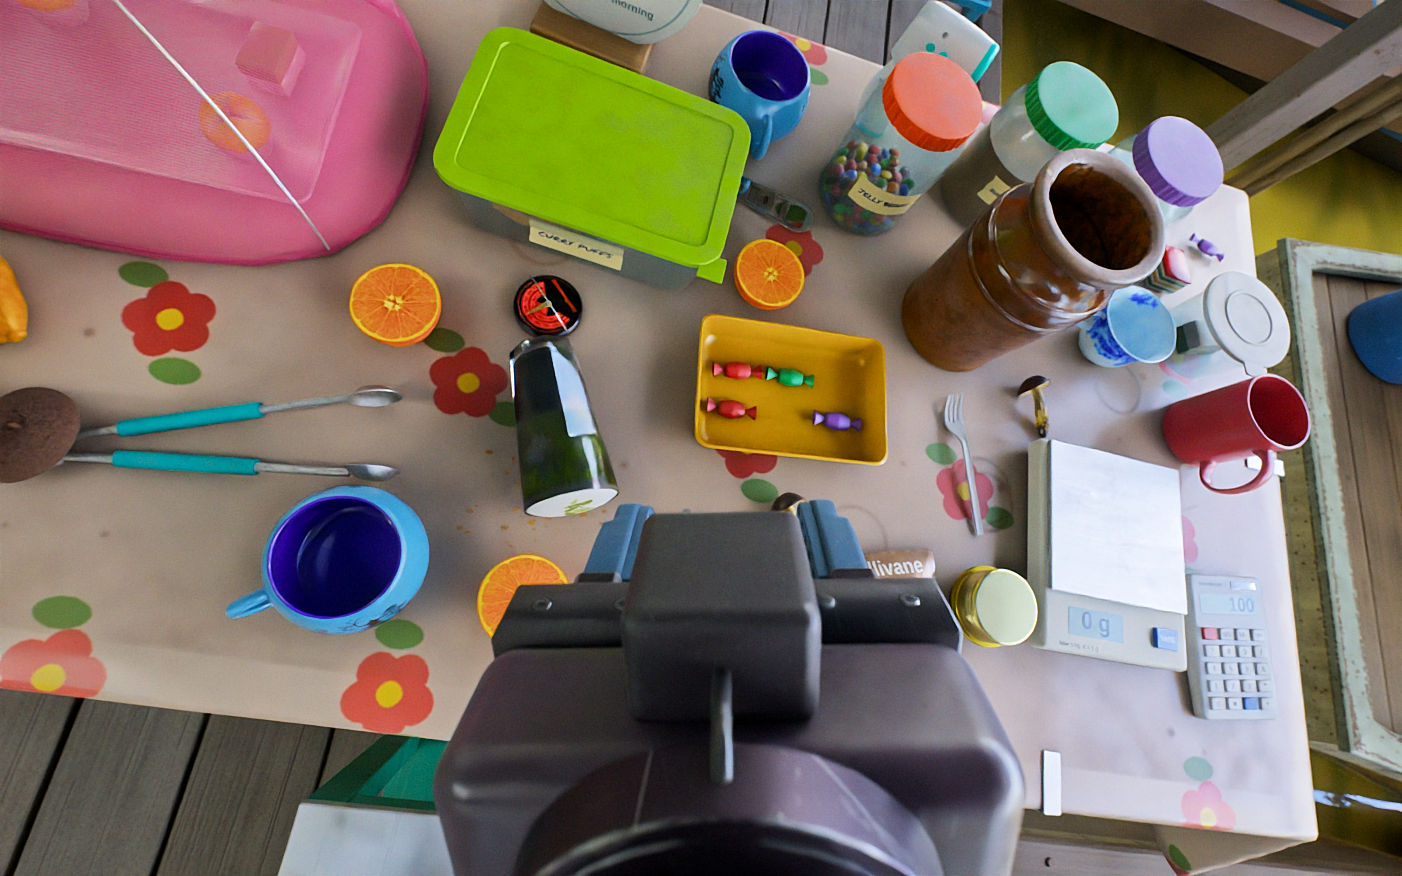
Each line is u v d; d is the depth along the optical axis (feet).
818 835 0.267
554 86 1.845
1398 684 5.657
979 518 2.127
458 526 1.756
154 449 1.634
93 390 1.635
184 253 1.769
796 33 5.893
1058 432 2.318
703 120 1.939
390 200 1.919
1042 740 2.008
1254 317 2.332
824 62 2.496
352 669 1.617
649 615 0.326
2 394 1.586
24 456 1.484
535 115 1.807
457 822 0.326
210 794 3.513
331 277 1.847
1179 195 2.050
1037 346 2.392
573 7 2.137
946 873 0.330
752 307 2.148
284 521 1.472
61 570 1.527
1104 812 2.000
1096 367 2.436
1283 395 2.237
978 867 0.328
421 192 1.976
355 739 3.728
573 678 0.381
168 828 3.451
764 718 0.343
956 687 0.363
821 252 2.269
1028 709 2.023
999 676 2.028
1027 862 4.318
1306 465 5.925
